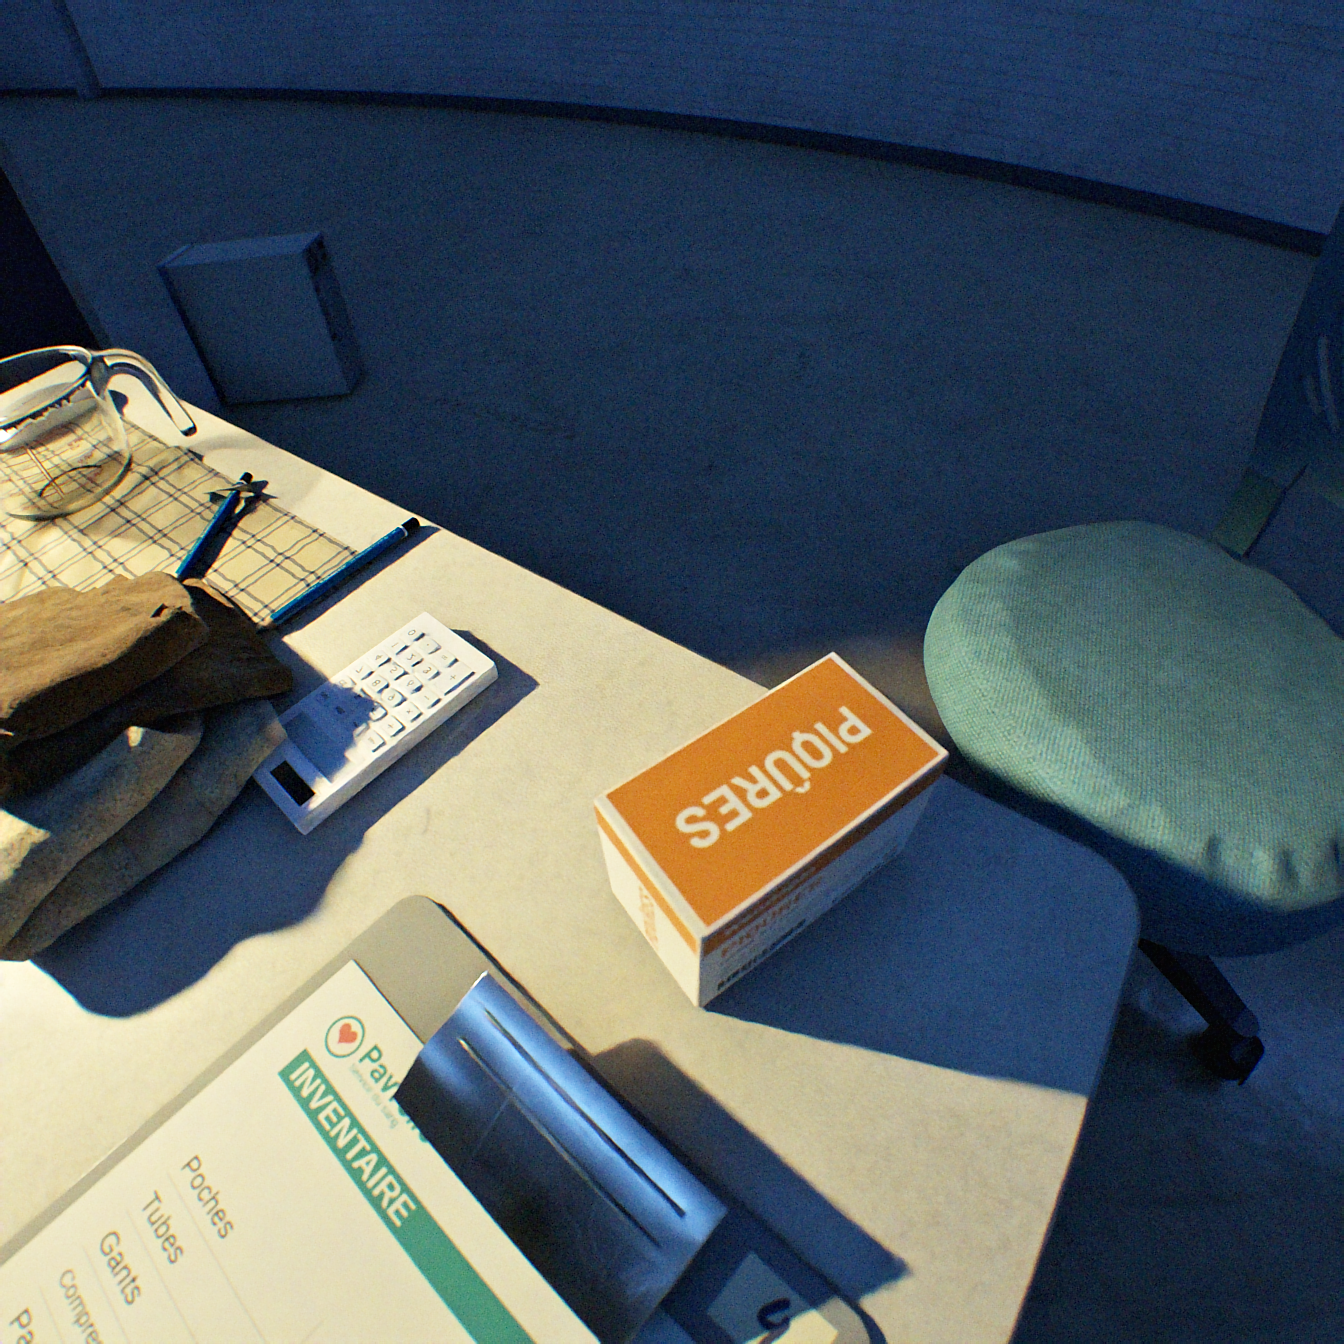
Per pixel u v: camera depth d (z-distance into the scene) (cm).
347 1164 22.2
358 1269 20.2
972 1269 20.3
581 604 40.3
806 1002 26.1
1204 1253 72.7
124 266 305.5
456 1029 23.6
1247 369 217.4
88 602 34.2
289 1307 19.4
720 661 135.2
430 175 380.7
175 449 51.3
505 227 309.1
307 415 200.4
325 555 43.5
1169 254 290.8
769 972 26.9
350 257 291.4
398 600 40.8
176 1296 19.4
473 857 30.3
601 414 195.1
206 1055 24.7
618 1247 19.6
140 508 47.6
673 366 213.3
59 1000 25.8
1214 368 217.0
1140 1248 73.6
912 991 26.3
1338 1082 83.5
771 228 300.8
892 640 138.1
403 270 276.9
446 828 31.2
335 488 48.4
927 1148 22.7
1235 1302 69.2
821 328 230.8
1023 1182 21.9
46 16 717.9
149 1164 21.9
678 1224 19.6
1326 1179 76.4
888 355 217.8
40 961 26.8
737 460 179.1
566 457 181.3
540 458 181.2
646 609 144.6
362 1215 21.2
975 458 179.6
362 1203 21.4
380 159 415.7
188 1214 20.9
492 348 224.7
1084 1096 23.5
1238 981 93.3
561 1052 22.6
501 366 216.0
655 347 222.2
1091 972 26.4
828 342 223.7
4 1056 24.3
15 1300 19.0
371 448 187.0
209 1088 23.6
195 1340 18.7
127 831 29.1
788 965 27.1
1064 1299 70.9
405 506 169.2
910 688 130.2
